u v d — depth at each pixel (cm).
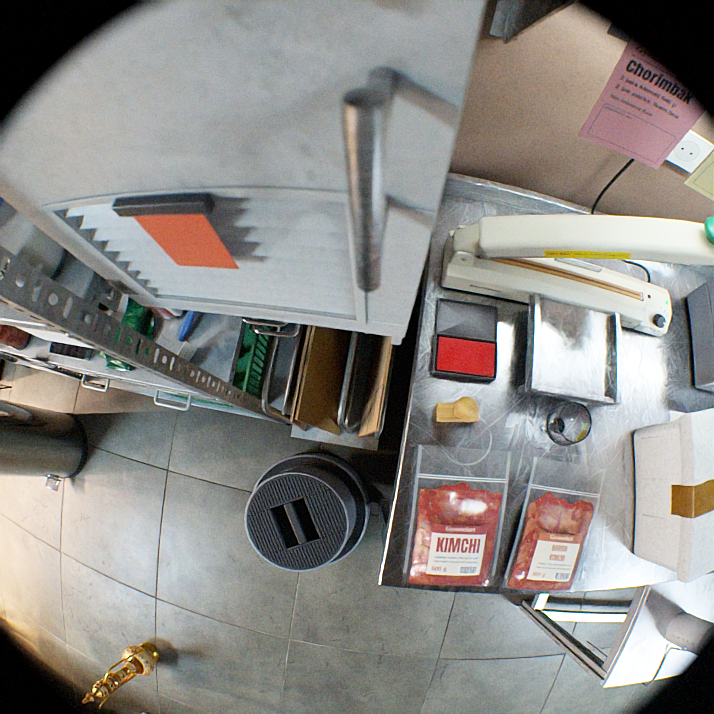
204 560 134.9
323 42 8.7
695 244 34.3
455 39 7.9
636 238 38.9
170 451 144.3
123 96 10.5
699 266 59.2
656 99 15.9
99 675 120.1
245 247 25.0
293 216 20.8
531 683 117.8
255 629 128.5
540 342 55.4
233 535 137.0
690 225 34.9
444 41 8.0
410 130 12.4
